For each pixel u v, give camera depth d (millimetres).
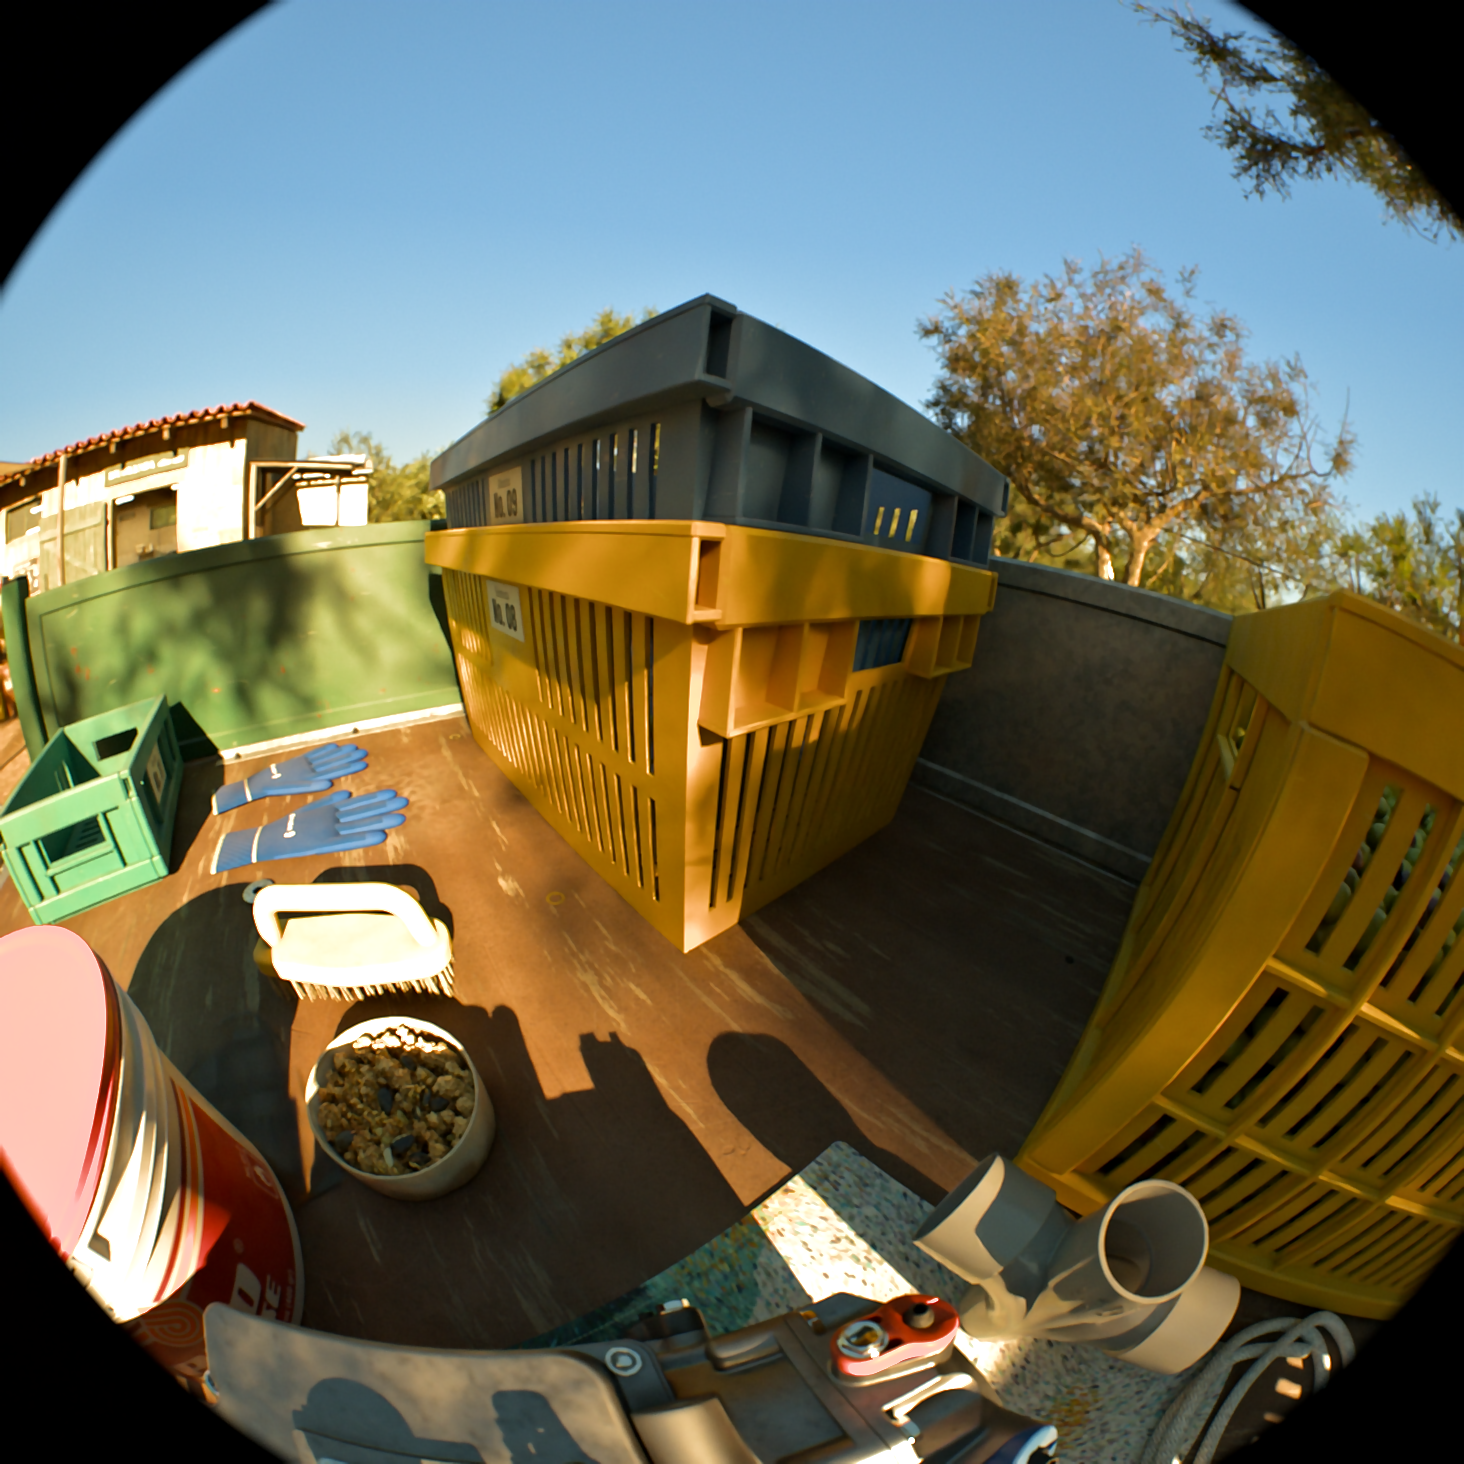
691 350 154
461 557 401
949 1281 119
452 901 340
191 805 339
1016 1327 72
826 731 340
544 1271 117
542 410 246
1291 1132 75
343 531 507
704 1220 158
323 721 564
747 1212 164
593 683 301
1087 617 435
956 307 4454
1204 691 354
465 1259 110
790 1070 249
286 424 5183
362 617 571
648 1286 119
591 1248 134
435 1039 204
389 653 617
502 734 499
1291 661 108
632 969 312
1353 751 69
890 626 370
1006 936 364
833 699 292
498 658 436
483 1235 125
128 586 277
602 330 6244
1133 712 414
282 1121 130
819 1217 160
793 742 315
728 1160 191
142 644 318
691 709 237
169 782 317
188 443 2776
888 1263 134
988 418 5260
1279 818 89
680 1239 146
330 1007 215
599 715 313
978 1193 107
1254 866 96
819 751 348
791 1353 58
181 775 362
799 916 382
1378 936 60
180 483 2906
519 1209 144
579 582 243
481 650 476
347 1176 123
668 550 188
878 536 310
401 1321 65
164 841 244
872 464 248
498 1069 218
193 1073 117
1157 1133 124
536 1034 248
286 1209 83
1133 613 394
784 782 328
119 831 186
